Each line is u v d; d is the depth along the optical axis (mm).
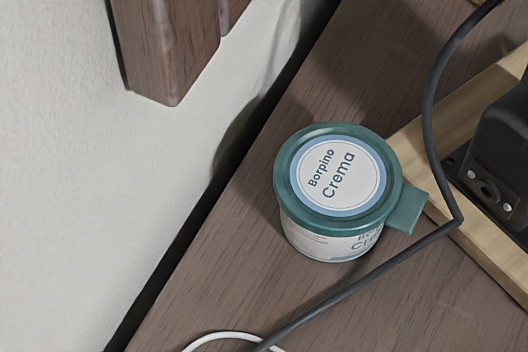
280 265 496
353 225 451
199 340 467
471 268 495
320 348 469
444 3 608
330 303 477
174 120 439
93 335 456
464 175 491
